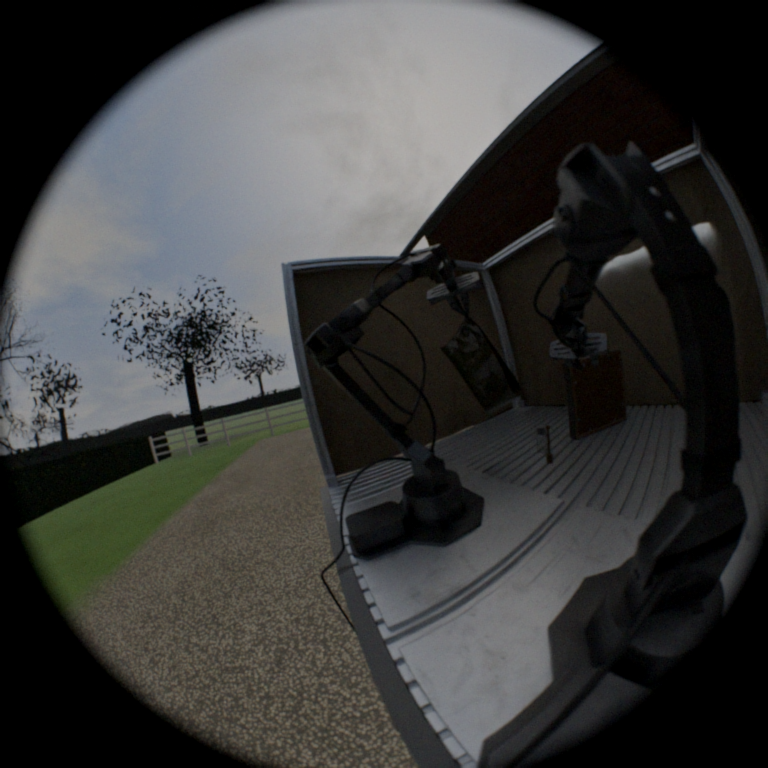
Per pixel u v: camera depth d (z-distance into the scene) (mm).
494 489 462
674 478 198
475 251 1368
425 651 141
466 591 227
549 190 720
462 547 312
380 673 123
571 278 221
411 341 964
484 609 181
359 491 648
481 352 589
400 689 100
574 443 539
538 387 1047
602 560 165
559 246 719
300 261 748
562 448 543
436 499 372
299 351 749
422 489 411
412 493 404
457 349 637
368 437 863
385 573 290
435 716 61
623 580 86
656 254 63
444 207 609
